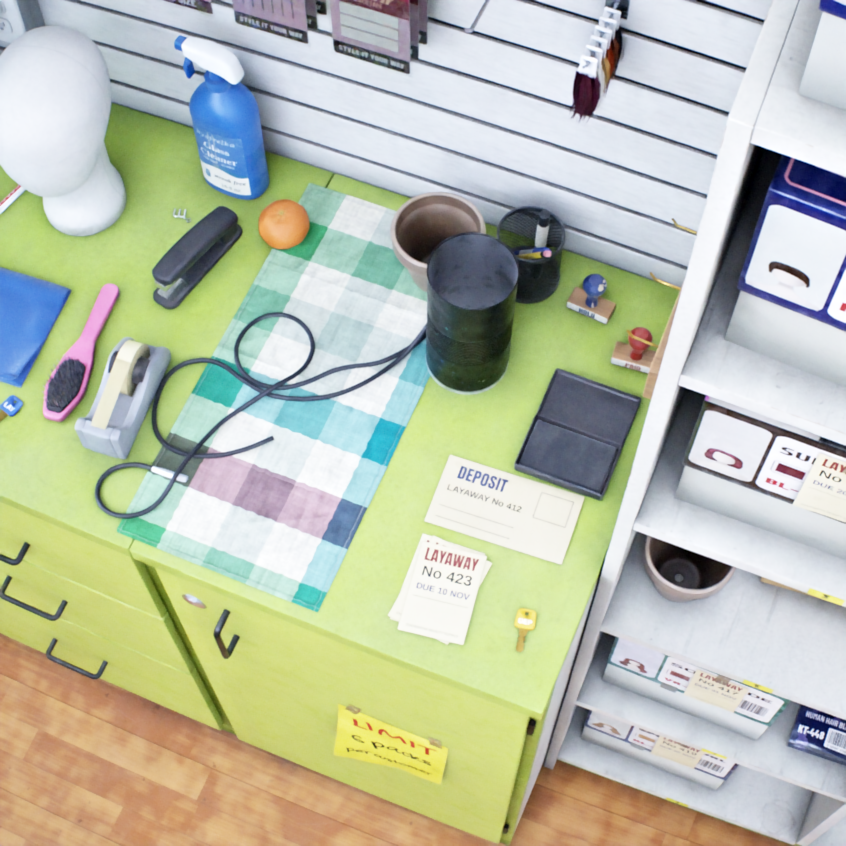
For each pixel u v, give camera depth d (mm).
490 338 1654
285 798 2479
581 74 1417
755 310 1188
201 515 1691
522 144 1711
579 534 1682
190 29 1763
